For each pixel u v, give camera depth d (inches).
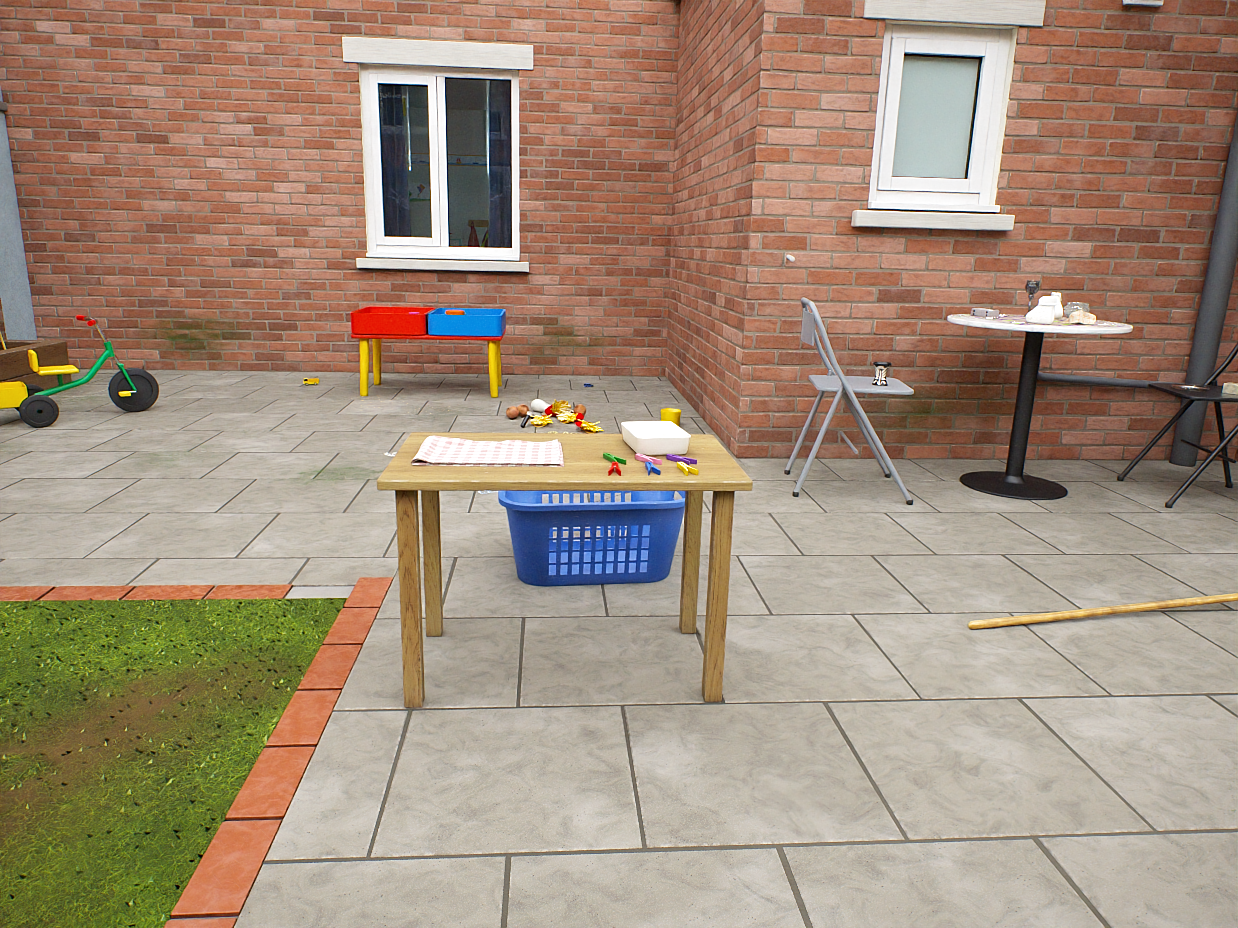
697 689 76.28
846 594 98.08
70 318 239.18
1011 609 95.20
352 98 230.68
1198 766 66.63
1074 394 162.00
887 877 54.02
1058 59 146.34
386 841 55.98
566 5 229.08
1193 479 134.02
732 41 165.36
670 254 247.46
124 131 228.38
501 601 93.74
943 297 155.24
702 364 195.57
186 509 122.23
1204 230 156.05
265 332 244.27
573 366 253.87
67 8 220.10
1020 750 68.17
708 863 54.85
